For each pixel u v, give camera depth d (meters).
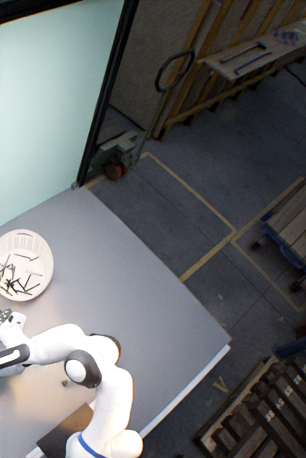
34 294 1.506
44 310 1.601
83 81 1.176
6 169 1.383
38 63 0.983
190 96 2.747
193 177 2.938
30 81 1.033
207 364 1.517
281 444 1.774
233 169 3.004
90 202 1.827
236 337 2.384
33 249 1.682
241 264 2.610
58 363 1.517
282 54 2.342
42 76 1.042
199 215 2.776
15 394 1.472
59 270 1.673
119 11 0.968
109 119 3.032
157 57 2.469
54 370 1.507
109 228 1.767
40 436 1.412
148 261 1.701
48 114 1.232
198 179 2.932
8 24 0.805
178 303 1.622
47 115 1.234
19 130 1.218
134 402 1.458
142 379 1.493
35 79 1.037
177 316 1.598
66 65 1.057
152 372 1.504
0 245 1.623
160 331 1.571
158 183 2.891
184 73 1.890
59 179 1.721
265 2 2.137
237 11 2.007
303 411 1.804
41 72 1.024
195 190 2.879
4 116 1.109
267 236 2.468
